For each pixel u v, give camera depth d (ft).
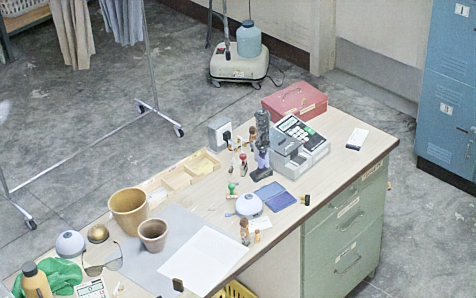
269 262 10.486
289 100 10.557
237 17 18.125
